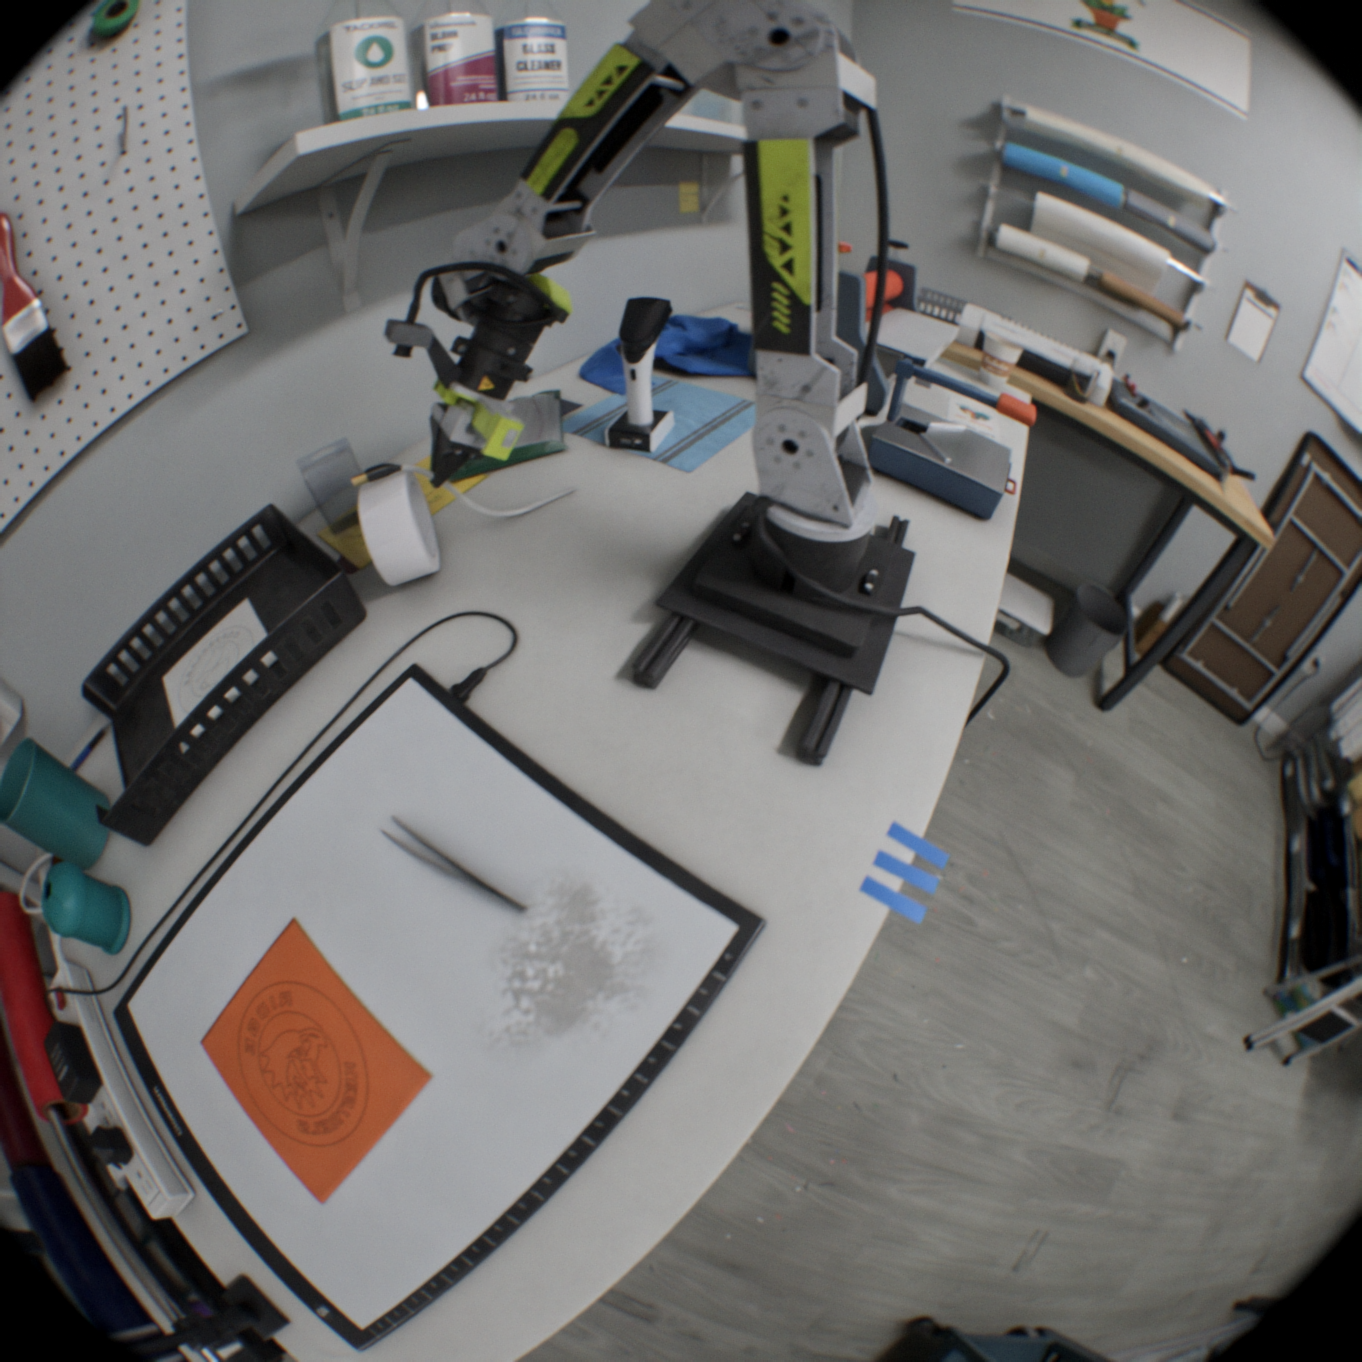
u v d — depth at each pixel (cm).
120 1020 16.6
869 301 65.5
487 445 34.6
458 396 36.7
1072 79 43.6
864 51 73.4
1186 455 80.4
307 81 19.2
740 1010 25.0
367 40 14.3
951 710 37.4
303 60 16.2
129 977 19.9
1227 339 70.6
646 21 11.8
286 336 41.5
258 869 27.5
